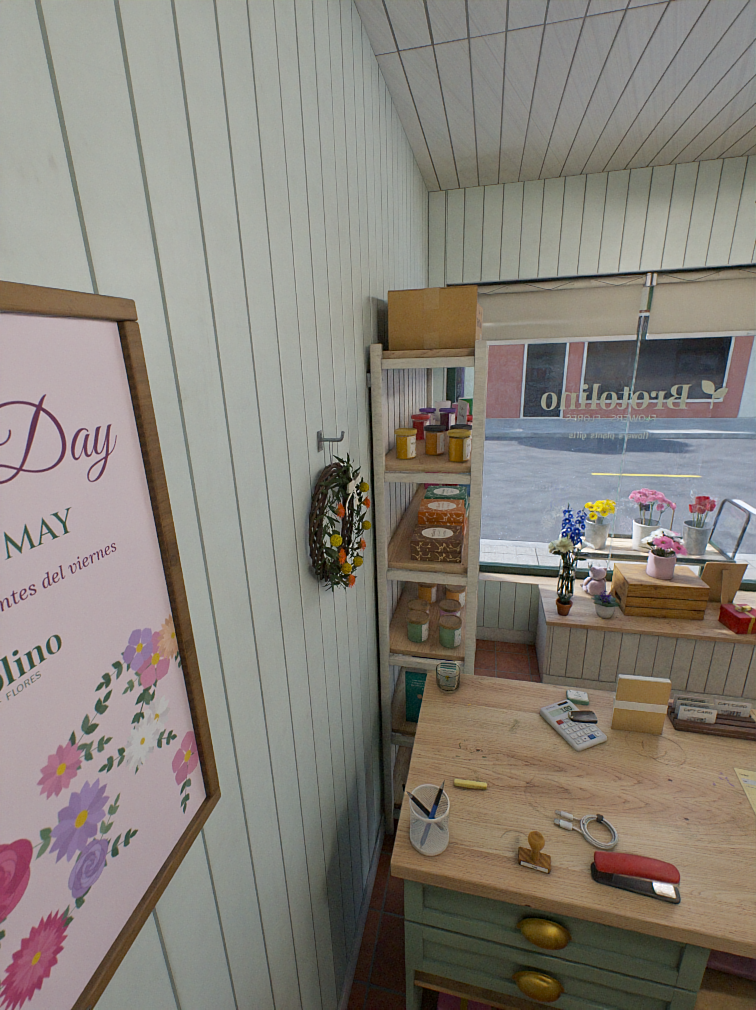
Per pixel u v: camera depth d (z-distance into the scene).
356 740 1.453
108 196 0.439
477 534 1.449
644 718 1.222
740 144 2.032
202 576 0.612
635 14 1.210
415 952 1.043
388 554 1.650
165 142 0.511
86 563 0.419
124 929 0.481
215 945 0.682
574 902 0.865
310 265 0.929
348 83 1.111
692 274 2.383
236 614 0.702
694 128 1.864
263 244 0.736
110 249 0.443
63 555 0.395
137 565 0.481
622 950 0.911
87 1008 0.429
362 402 1.356
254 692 0.770
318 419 1.009
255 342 0.724
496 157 2.074
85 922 0.435
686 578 2.602
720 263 2.294
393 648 1.692
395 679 2.027
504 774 1.129
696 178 2.217
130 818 0.487
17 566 0.357
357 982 1.491
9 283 0.333
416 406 2.291
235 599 0.697
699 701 1.264
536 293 2.599
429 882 0.933
